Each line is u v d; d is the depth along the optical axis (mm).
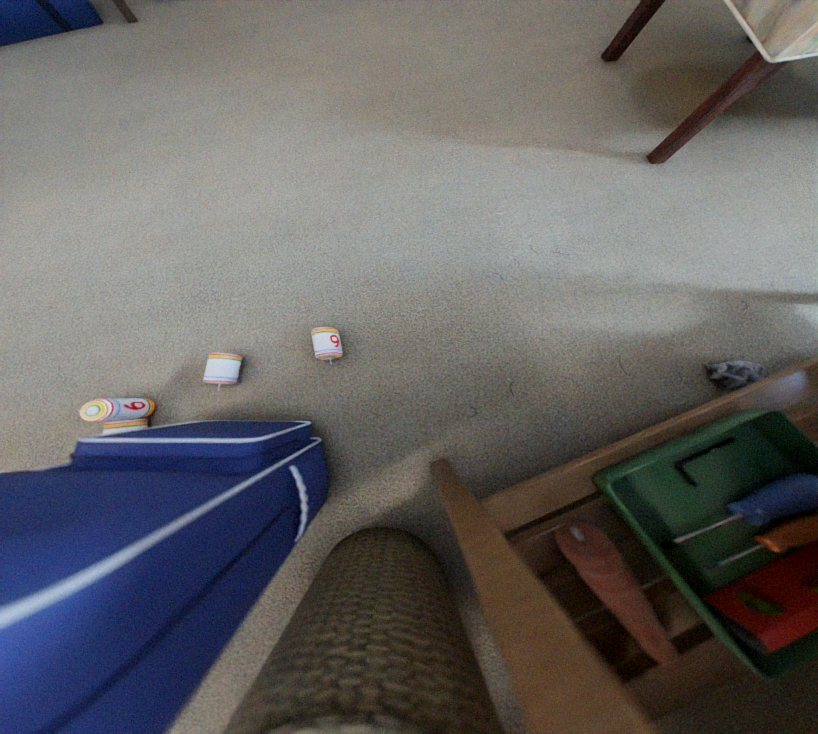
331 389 446
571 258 511
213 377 401
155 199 551
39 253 518
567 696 89
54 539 115
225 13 715
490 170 569
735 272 502
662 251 514
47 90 638
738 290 492
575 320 477
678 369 453
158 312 484
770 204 543
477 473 410
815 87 633
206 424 347
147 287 497
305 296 491
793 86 634
